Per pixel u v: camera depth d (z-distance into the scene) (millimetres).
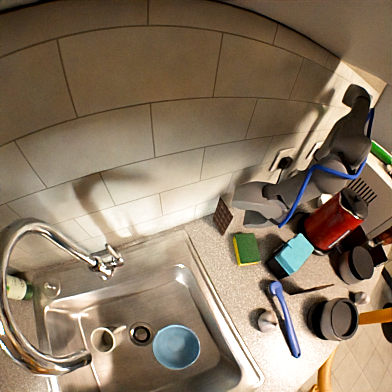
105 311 433
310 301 373
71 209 266
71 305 358
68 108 153
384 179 391
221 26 154
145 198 347
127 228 400
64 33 92
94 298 382
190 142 289
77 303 364
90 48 118
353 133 207
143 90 185
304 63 243
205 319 437
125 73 159
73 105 154
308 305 365
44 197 216
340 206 363
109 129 202
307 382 617
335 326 267
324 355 256
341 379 568
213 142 314
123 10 103
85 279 359
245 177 476
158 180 324
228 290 397
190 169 343
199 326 447
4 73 81
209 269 432
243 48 189
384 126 585
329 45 178
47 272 339
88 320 397
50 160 183
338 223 383
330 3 53
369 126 222
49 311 283
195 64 186
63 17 80
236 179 461
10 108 108
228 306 368
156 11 117
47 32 82
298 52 219
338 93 363
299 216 582
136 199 335
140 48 144
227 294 389
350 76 323
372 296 1036
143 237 473
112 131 207
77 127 176
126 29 121
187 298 508
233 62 202
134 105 195
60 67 115
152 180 317
